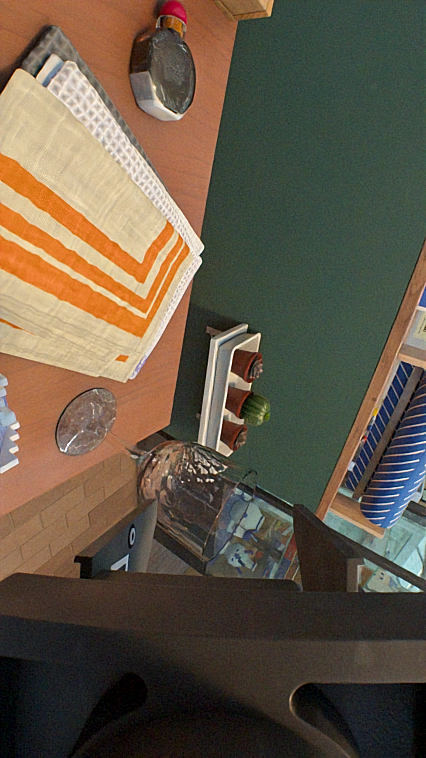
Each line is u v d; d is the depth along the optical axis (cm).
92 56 19.5
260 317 95.3
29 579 6.9
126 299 26.6
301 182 76.2
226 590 6.9
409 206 66.1
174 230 27.6
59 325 23.3
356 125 65.9
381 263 73.0
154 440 153.2
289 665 5.1
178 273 32.1
